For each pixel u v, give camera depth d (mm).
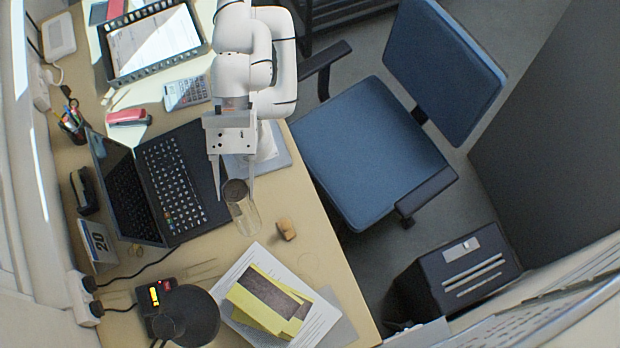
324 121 1811
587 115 1330
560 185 1598
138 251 1366
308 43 2191
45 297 1117
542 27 2555
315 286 1336
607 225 1388
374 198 1702
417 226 2145
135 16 1623
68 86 1563
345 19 2538
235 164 1441
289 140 1490
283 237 1385
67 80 1572
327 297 1323
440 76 1521
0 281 985
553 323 464
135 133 1498
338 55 1670
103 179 1202
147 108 1529
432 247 2111
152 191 1411
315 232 1391
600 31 1138
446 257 1623
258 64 972
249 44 1017
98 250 1279
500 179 2025
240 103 991
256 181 1444
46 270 1143
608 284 477
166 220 1377
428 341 890
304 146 1775
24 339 852
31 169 1242
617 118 1197
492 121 1923
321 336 1226
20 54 1384
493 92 1348
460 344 738
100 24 1578
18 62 1373
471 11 2577
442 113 1605
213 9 1669
